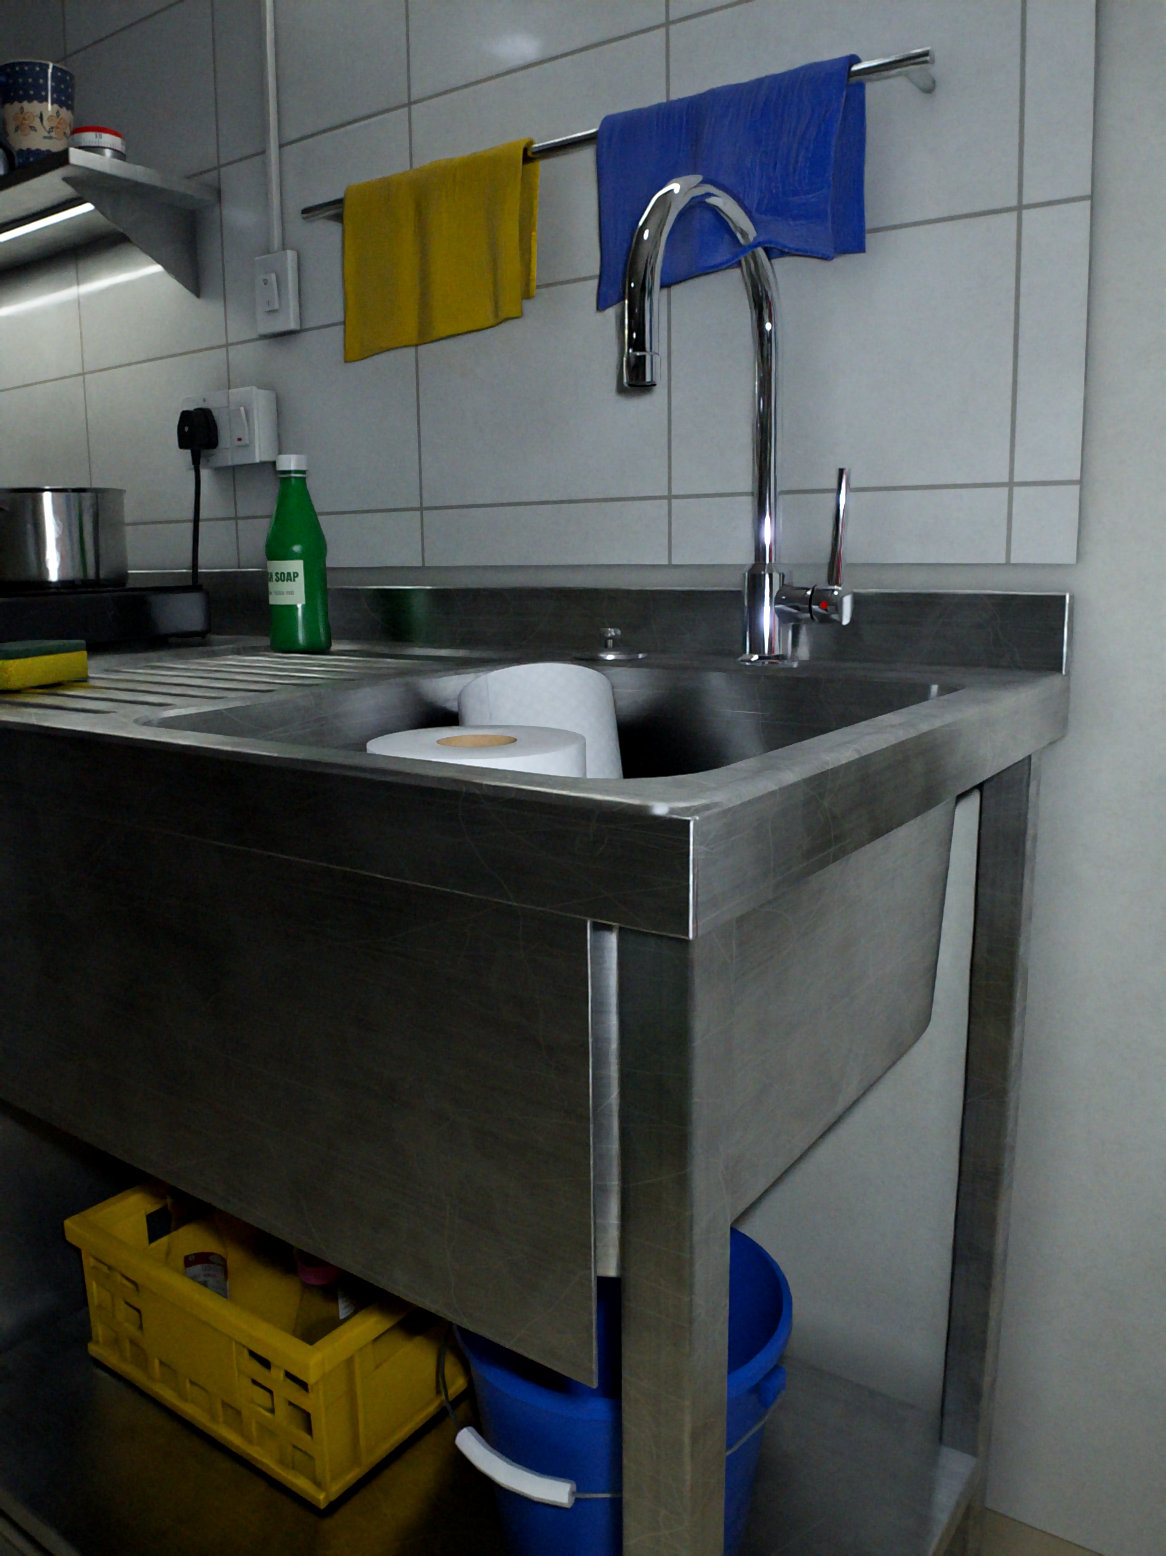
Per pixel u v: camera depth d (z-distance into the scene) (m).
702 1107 0.470
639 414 1.049
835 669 0.917
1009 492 0.875
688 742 0.962
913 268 0.888
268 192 1.258
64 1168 1.164
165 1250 1.151
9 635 1.125
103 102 1.417
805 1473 0.949
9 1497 0.929
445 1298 0.544
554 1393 0.744
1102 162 0.808
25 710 0.792
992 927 0.884
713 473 1.015
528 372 1.111
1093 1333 0.945
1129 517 0.838
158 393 1.437
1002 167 0.839
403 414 1.210
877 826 0.568
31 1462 0.962
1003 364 0.862
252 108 1.269
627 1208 0.491
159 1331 1.021
